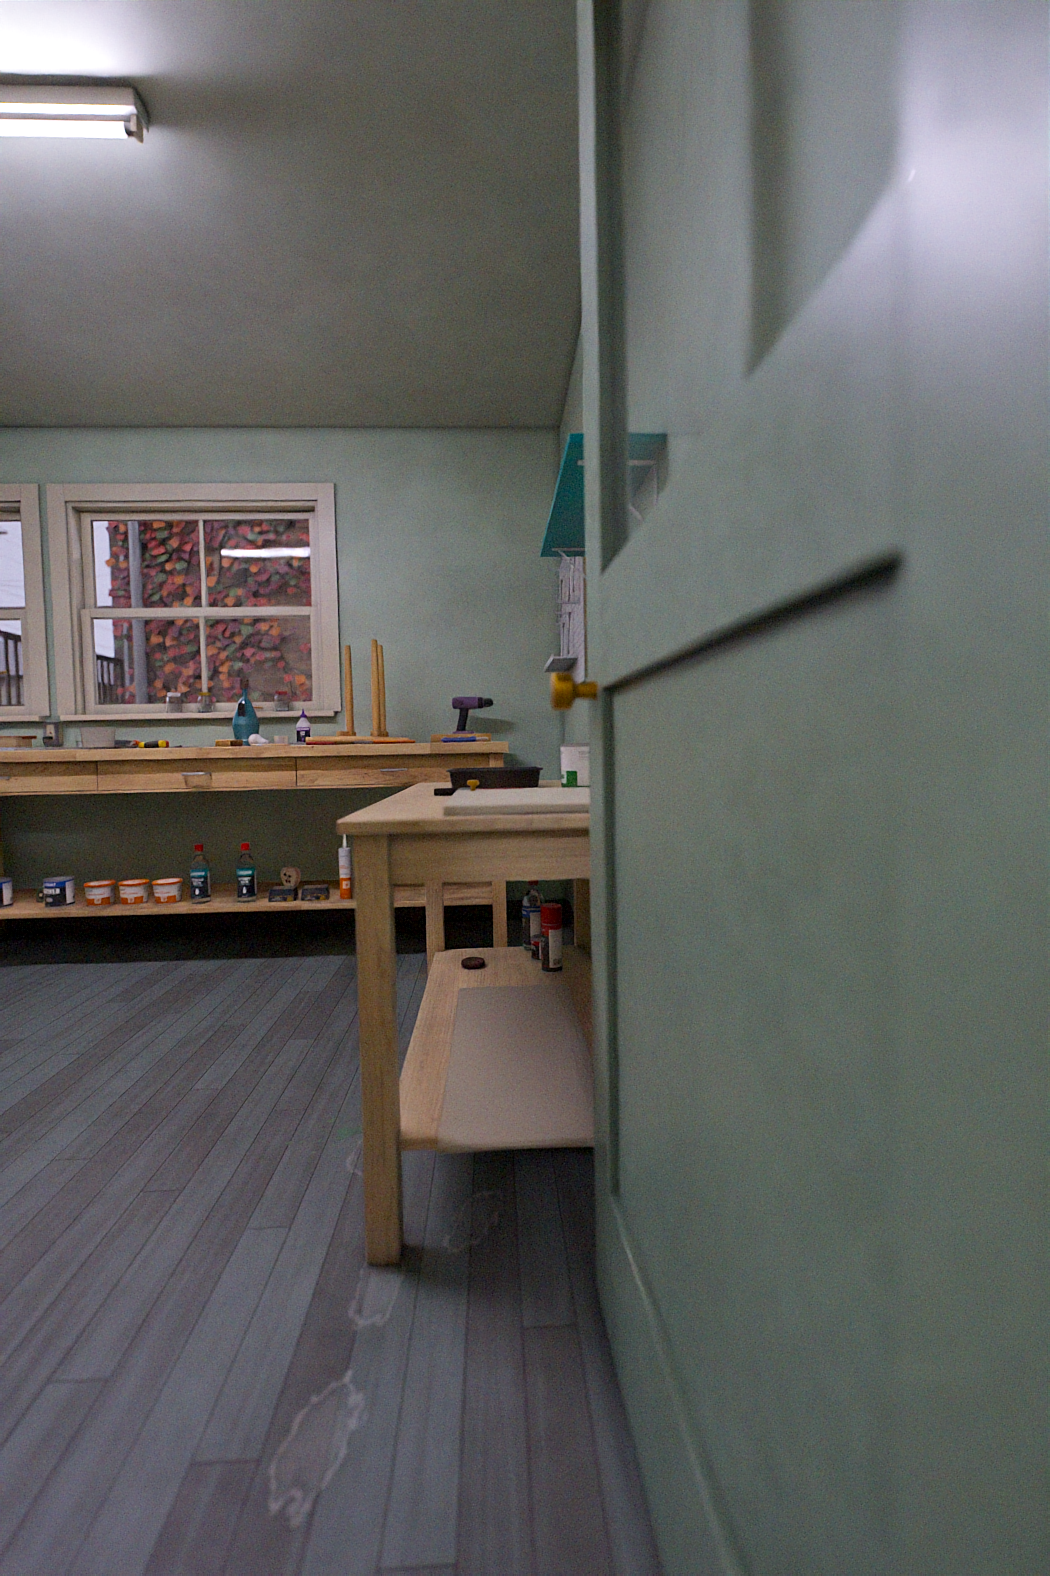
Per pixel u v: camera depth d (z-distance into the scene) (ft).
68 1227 4.050
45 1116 5.310
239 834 10.881
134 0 4.579
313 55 4.963
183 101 5.293
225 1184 4.426
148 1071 6.033
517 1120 3.885
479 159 5.865
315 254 6.945
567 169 5.984
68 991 8.139
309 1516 2.492
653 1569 2.311
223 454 10.608
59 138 5.589
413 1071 4.570
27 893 10.042
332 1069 6.003
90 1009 7.544
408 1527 2.450
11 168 5.864
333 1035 6.724
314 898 9.142
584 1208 4.128
